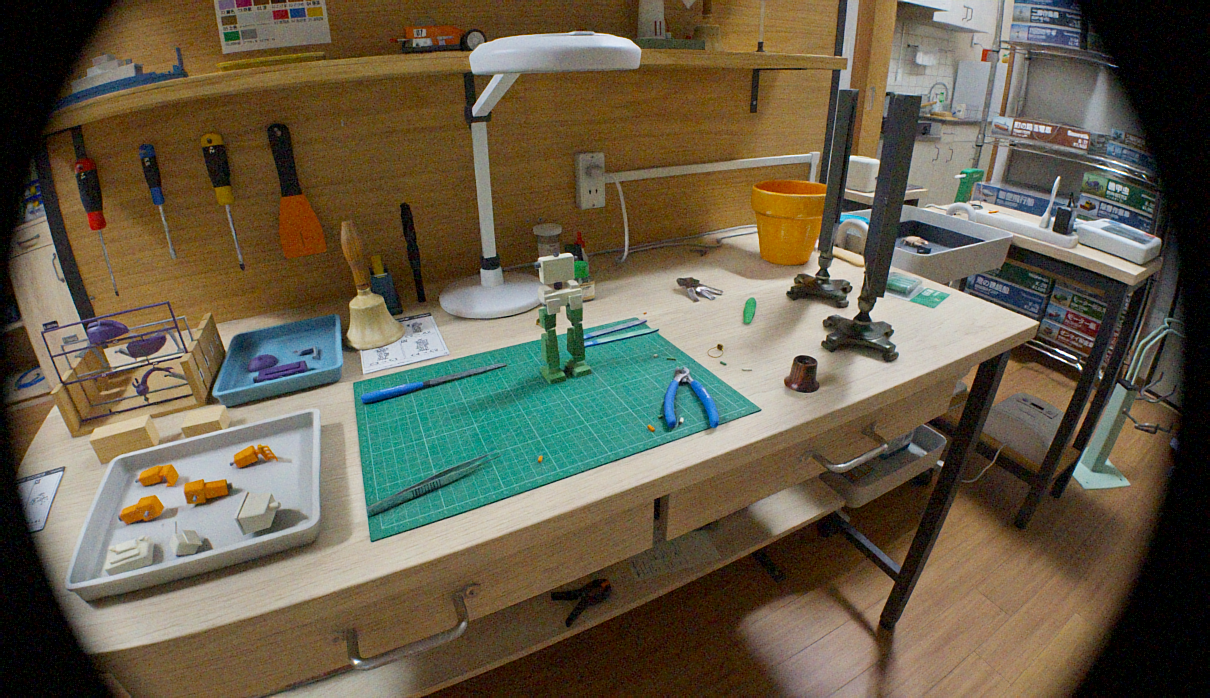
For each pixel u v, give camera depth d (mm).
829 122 1128
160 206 644
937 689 893
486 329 711
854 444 596
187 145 653
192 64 616
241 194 710
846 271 878
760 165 1082
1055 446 1109
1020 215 1257
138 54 577
